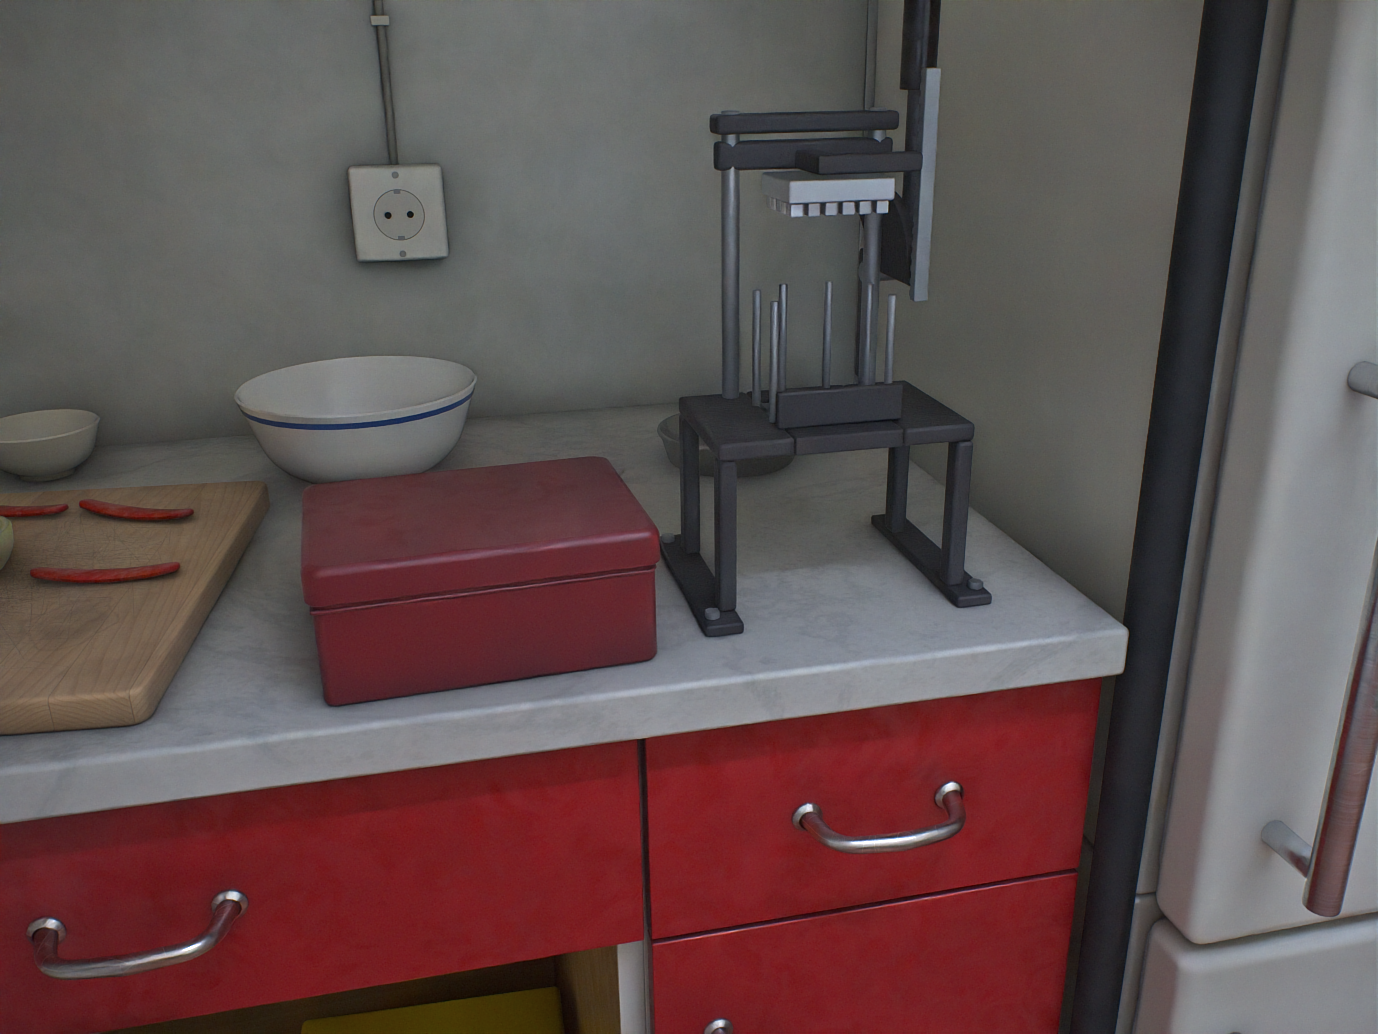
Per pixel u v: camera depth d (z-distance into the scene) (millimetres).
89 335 1128
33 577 800
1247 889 795
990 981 884
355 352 1189
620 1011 839
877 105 1186
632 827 764
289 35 1078
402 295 1180
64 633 736
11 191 1071
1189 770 786
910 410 805
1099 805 840
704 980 822
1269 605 714
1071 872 866
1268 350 676
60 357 1129
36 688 672
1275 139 656
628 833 765
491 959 775
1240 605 722
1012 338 963
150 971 722
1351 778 698
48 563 838
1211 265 685
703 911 801
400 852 732
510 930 771
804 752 774
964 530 803
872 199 737
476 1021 1201
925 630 774
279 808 703
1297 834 787
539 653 714
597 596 712
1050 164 882
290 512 988
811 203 731
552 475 797
